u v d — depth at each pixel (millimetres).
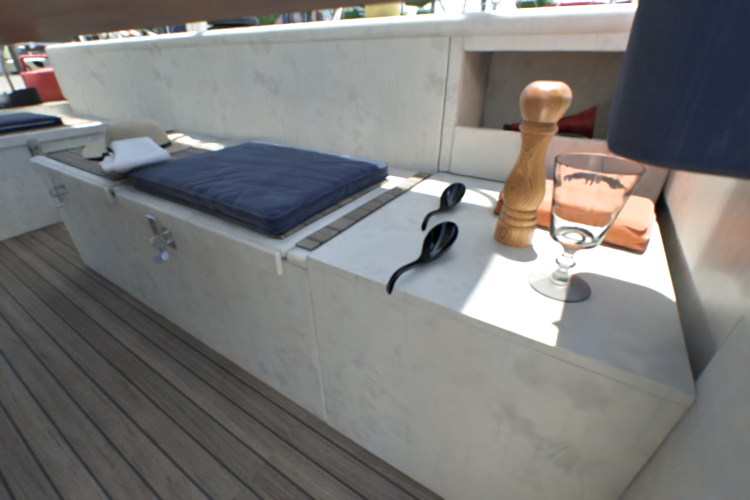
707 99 168
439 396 476
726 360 265
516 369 383
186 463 643
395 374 509
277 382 759
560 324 371
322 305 534
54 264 1272
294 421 720
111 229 928
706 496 235
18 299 1084
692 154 181
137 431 698
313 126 1019
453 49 722
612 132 216
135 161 729
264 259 542
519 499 479
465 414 463
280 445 675
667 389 300
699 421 275
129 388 790
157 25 235
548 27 612
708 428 259
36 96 1860
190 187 653
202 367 846
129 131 1014
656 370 315
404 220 609
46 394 773
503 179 784
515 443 435
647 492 322
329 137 1004
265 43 982
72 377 816
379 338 492
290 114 1047
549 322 374
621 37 571
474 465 501
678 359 326
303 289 544
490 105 948
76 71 1690
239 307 699
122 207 777
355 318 503
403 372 497
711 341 338
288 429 704
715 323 299
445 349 430
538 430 404
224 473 628
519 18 628
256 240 560
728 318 281
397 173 882
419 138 853
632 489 356
